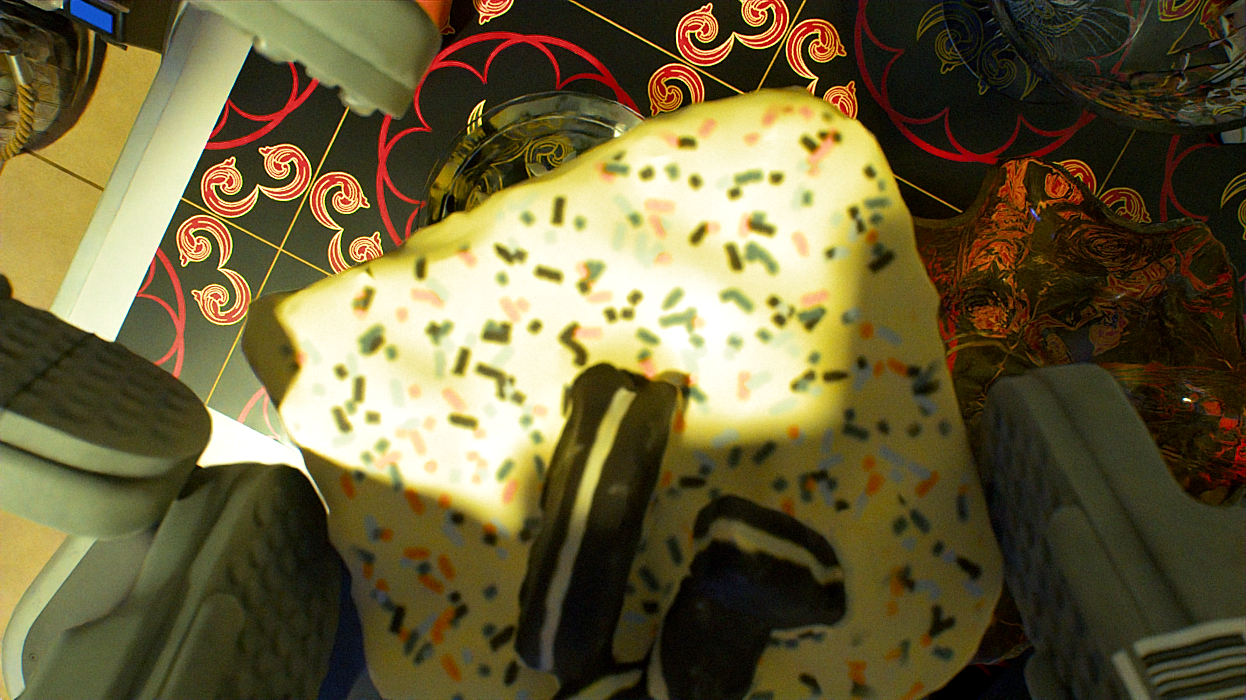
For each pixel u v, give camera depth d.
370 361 0.112
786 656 0.112
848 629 0.109
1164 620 0.075
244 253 0.433
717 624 0.106
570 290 0.111
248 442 0.446
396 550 0.113
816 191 0.108
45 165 1.099
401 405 0.111
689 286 0.110
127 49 1.084
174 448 0.098
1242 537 0.079
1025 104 0.425
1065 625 0.094
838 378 0.108
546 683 0.111
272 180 0.429
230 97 0.425
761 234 0.109
